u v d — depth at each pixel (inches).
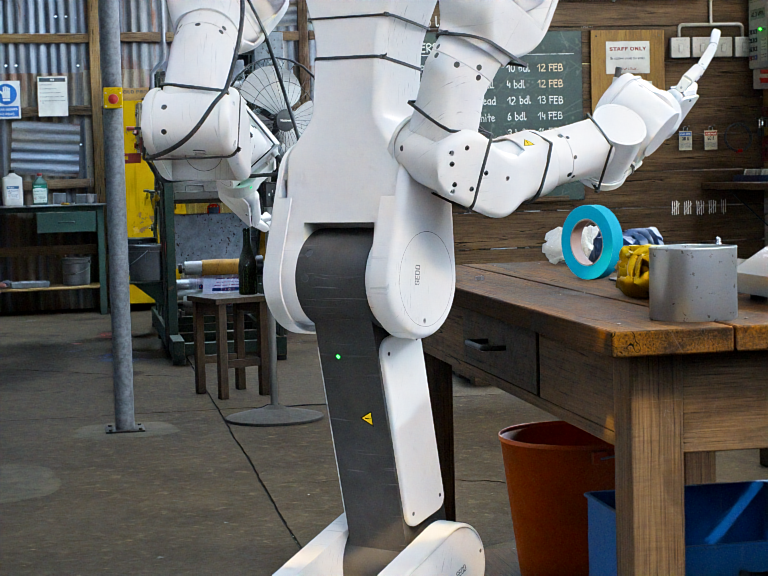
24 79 476.19
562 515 116.03
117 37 244.86
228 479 207.30
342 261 83.31
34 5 475.90
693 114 282.65
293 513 185.63
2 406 279.55
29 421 261.44
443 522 87.84
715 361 78.39
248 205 101.42
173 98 83.54
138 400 282.39
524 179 82.57
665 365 77.58
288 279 85.24
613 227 107.06
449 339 116.00
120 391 247.95
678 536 78.27
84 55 479.10
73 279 465.61
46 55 477.50
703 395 78.38
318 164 85.17
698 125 282.95
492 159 80.33
